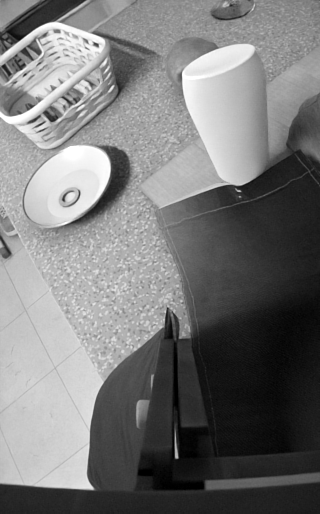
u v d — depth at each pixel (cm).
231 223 32.6
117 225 37.7
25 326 149.9
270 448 23.7
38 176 42.6
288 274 28.3
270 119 37.3
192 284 31.0
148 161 40.6
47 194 42.4
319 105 34.1
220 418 25.5
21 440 126.6
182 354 11.0
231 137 26.8
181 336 30.0
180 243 33.5
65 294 35.7
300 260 28.8
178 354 11.0
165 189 37.2
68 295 35.5
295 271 28.3
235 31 47.6
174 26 53.0
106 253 36.4
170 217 35.0
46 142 46.0
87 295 34.8
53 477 116.6
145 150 41.6
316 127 33.0
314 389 24.4
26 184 45.7
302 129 33.0
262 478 5.2
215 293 29.5
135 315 32.2
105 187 37.4
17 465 122.4
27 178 46.3
